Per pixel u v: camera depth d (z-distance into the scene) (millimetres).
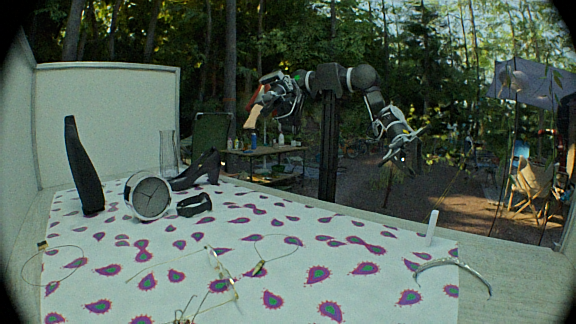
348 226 496
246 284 298
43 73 513
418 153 487
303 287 297
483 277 264
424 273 310
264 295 277
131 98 911
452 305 229
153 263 317
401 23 11050
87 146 769
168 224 463
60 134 649
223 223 493
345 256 376
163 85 1038
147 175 451
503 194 3057
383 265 343
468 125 9700
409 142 494
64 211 441
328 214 564
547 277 209
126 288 245
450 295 249
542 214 2003
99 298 210
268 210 582
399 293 272
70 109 669
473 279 272
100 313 186
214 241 412
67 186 661
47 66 512
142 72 925
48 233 317
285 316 241
